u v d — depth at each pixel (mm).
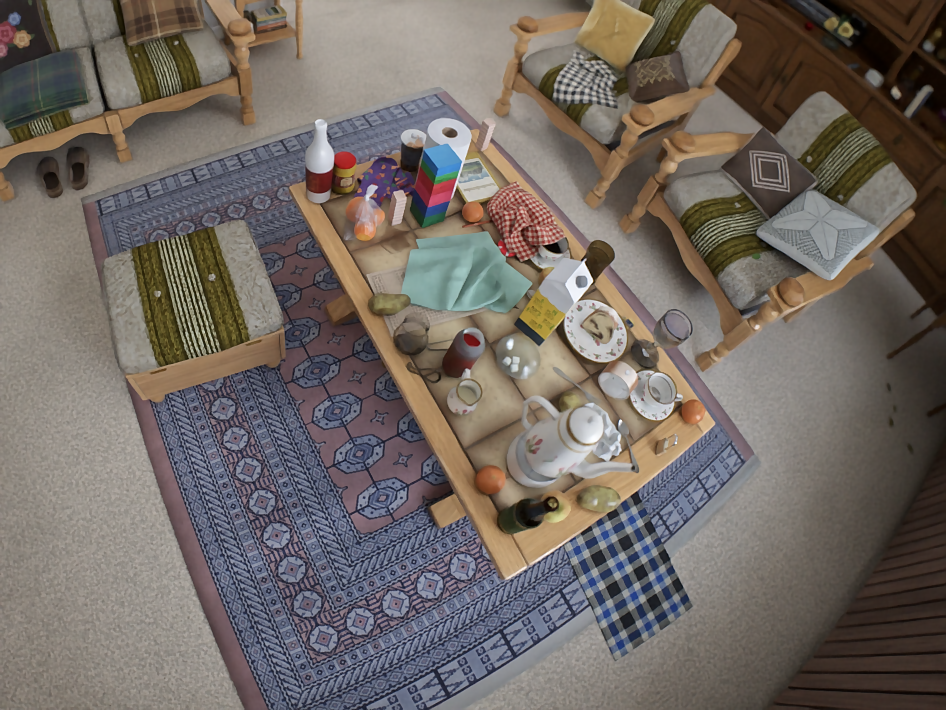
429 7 3407
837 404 1480
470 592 1296
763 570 1162
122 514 1492
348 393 1738
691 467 1445
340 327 1902
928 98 1685
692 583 1199
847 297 1795
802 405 1512
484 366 1200
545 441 889
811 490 1292
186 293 1535
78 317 1960
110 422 1692
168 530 1462
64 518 1475
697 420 1016
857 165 1307
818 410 1484
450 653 1185
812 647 937
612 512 1393
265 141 2549
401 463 1573
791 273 1427
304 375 1786
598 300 1275
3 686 1112
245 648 1228
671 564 1253
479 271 1338
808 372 1596
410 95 2757
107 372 1813
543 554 909
